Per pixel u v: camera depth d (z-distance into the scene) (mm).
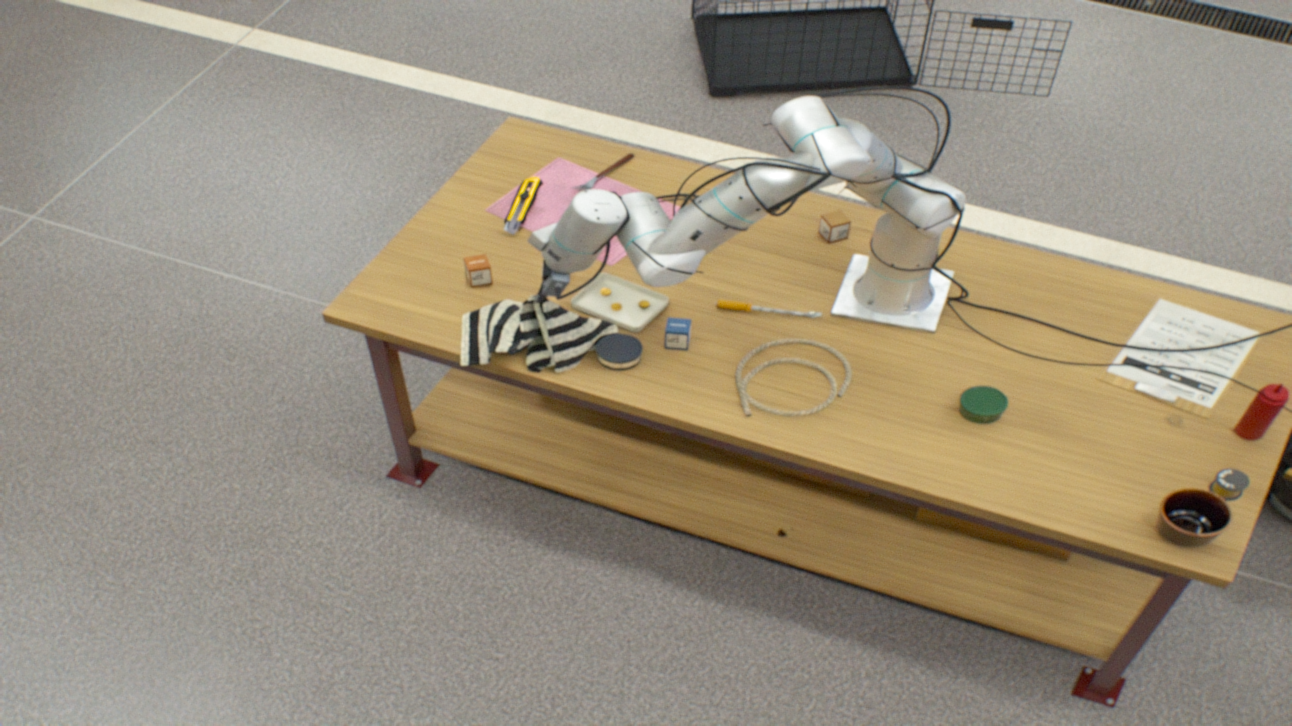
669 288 3585
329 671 3834
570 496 4178
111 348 4558
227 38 5528
